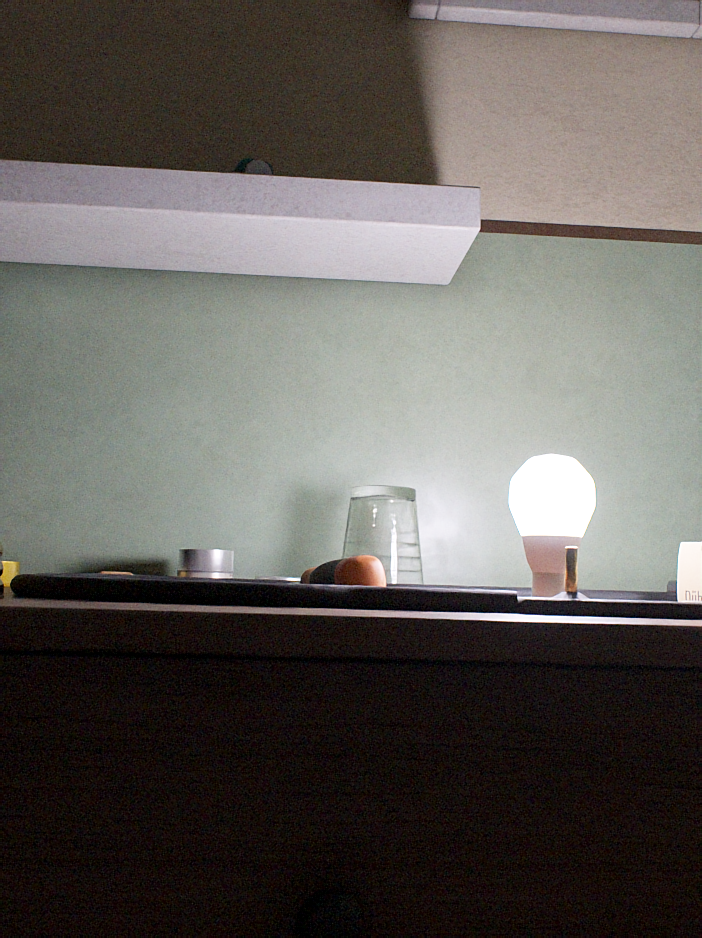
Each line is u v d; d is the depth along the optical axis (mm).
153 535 922
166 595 564
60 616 465
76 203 787
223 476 933
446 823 479
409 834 477
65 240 869
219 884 468
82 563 914
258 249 877
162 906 465
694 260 992
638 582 951
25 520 915
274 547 929
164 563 920
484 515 947
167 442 933
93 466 925
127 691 475
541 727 487
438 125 989
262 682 480
